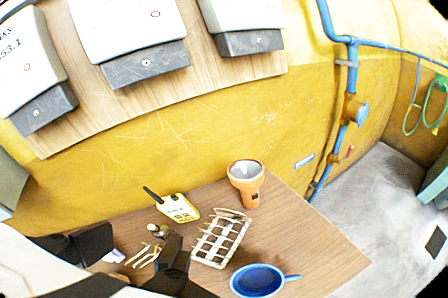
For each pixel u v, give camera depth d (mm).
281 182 426
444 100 389
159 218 403
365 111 393
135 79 197
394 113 1002
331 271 182
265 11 175
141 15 133
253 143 449
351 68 345
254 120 400
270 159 530
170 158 373
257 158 498
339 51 362
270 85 353
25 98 129
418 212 531
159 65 197
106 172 327
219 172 468
